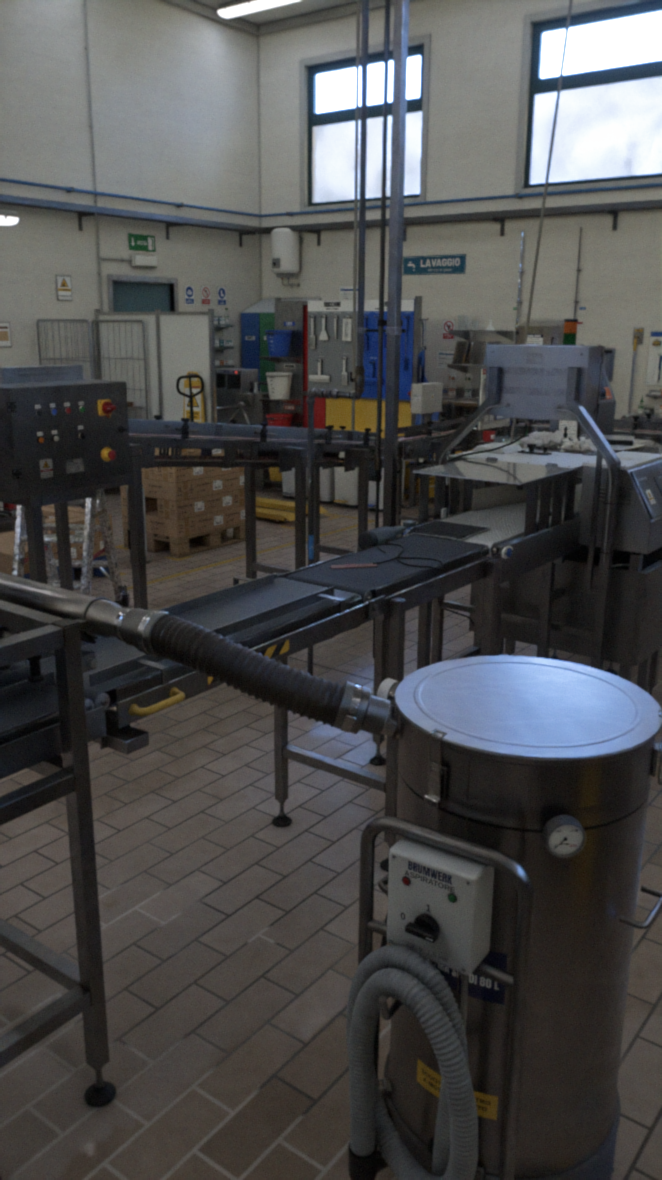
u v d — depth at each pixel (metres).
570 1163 1.703
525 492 4.163
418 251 10.411
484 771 1.498
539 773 1.473
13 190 8.906
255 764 3.728
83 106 9.356
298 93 10.902
